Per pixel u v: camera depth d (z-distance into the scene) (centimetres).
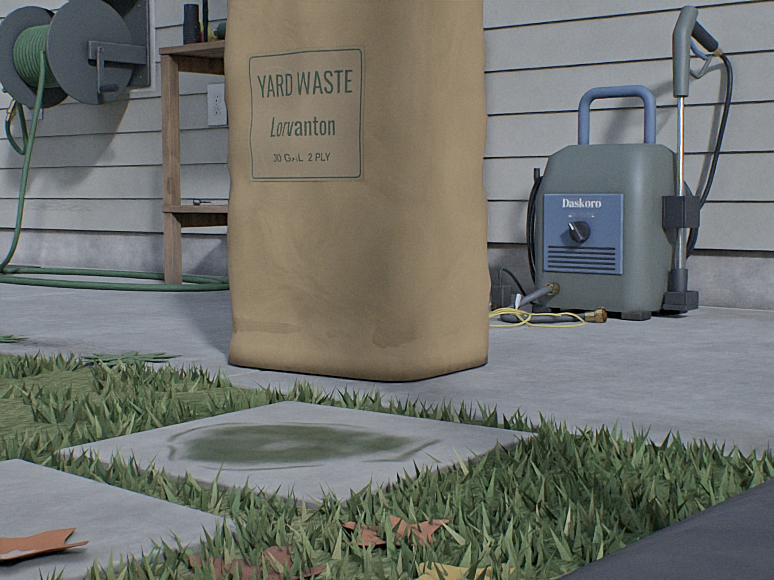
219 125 399.6
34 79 415.0
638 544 37.0
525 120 325.8
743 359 207.0
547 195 276.7
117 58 408.8
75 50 399.3
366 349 184.1
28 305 308.1
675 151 298.5
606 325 258.5
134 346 227.4
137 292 345.2
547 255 277.7
